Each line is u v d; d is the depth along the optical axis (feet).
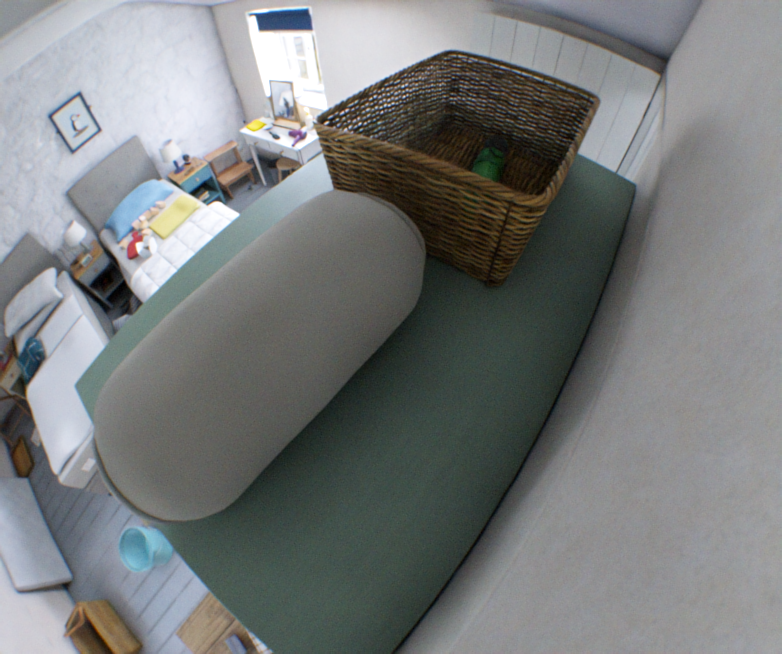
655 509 0.332
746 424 0.245
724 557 0.179
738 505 0.200
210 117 9.433
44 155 5.312
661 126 1.767
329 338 0.880
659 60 3.012
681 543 0.249
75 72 4.671
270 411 0.821
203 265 1.563
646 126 3.735
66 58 4.163
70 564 5.336
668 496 0.322
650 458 0.416
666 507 0.313
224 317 0.785
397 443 1.155
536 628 0.383
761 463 0.196
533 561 0.562
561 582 0.422
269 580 0.935
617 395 0.684
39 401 5.444
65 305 6.707
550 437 1.018
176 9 5.758
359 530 1.020
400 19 4.966
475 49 4.370
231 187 11.474
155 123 7.901
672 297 0.628
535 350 1.307
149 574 5.582
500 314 1.387
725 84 0.596
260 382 0.785
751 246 0.353
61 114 5.072
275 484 1.090
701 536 0.226
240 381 0.762
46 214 6.281
